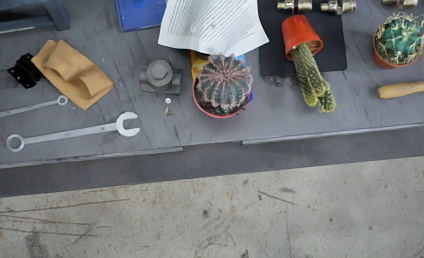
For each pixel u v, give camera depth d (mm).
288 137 1600
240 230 2380
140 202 2399
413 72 1572
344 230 2383
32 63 1555
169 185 2413
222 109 1453
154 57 1576
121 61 1573
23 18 1594
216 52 1489
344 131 1604
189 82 1563
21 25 1537
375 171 2429
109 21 1594
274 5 1600
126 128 1539
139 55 1576
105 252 2361
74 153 1525
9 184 2229
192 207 2397
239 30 1548
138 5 1579
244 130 1540
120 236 2373
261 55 1573
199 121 1543
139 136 1535
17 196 2401
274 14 1595
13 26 1537
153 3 1600
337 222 2389
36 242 2366
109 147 1529
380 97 1542
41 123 1540
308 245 2371
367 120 1547
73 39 1584
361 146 2266
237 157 2254
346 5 1566
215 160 2252
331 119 1547
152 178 2237
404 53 1483
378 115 1550
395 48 1454
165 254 2361
